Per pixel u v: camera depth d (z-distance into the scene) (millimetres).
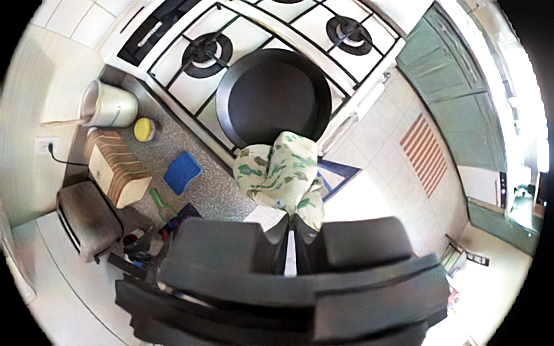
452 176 1291
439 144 1260
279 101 389
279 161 277
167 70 426
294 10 396
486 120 515
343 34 386
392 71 1205
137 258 290
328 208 410
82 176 435
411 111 1240
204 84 431
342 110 422
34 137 139
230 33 411
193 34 412
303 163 256
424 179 1305
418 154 1281
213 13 401
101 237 330
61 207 249
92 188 399
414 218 1354
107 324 207
